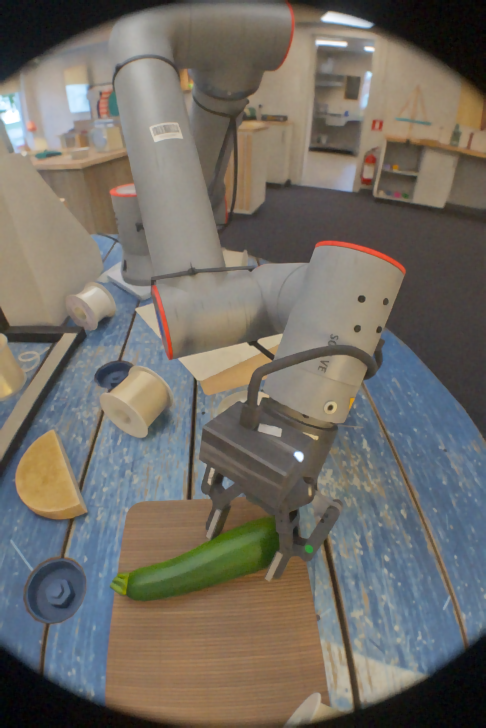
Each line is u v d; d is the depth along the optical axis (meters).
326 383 0.248
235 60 0.376
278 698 0.247
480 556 0.340
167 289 0.304
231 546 0.314
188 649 0.280
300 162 4.767
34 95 5.093
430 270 2.662
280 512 0.283
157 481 0.422
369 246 3.018
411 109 3.759
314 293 0.251
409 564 0.341
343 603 0.314
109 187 2.215
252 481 0.202
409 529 0.371
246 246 2.957
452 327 2.018
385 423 0.496
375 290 0.236
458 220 3.884
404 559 0.345
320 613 0.308
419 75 3.436
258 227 3.354
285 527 0.280
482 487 0.409
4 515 0.376
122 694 0.244
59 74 4.730
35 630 0.283
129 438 0.473
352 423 0.496
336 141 8.066
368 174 4.342
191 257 0.302
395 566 0.340
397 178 4.307
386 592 0.320
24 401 0.486
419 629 0.288
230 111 0.472
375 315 0.242
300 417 0.262
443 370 1.705
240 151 3.046
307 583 0.328
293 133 4.458
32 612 0.298
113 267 0.905
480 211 4.024
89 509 0.390
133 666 0.266
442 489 0.410
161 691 0.250
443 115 3.656
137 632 0.290
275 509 0.285
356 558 0.349
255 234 3.195
